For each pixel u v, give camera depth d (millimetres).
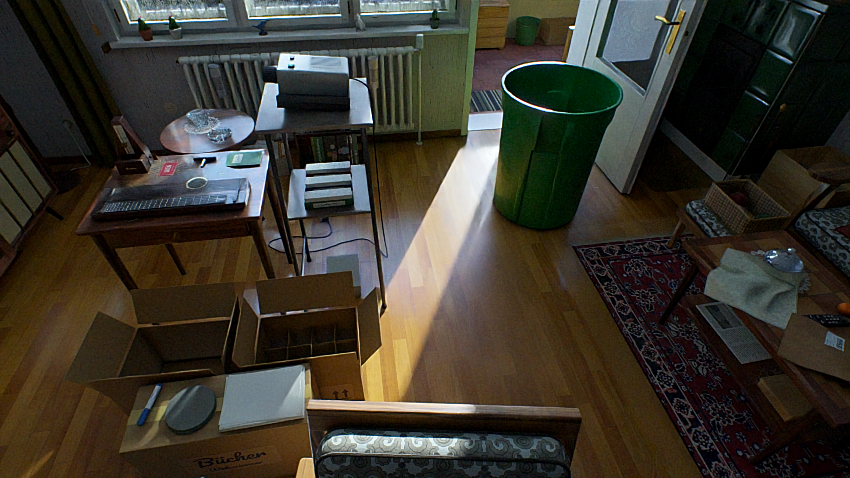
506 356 2053
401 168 3146
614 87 2386
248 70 2793
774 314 1610
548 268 2460
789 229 2309
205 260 2473
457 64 3104
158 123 3058
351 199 1848
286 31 2835
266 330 1936
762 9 2609
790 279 1688
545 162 2361
